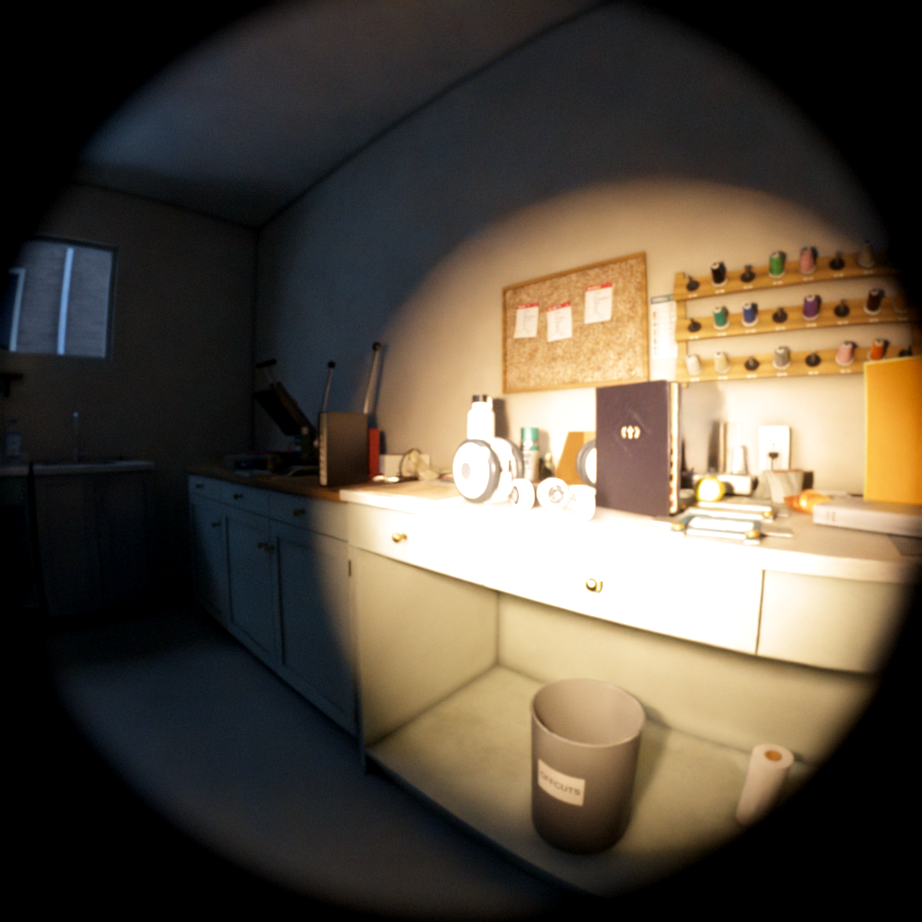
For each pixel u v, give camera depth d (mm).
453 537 926
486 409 1197
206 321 3012
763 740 1083
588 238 1458
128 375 2630
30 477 2193
